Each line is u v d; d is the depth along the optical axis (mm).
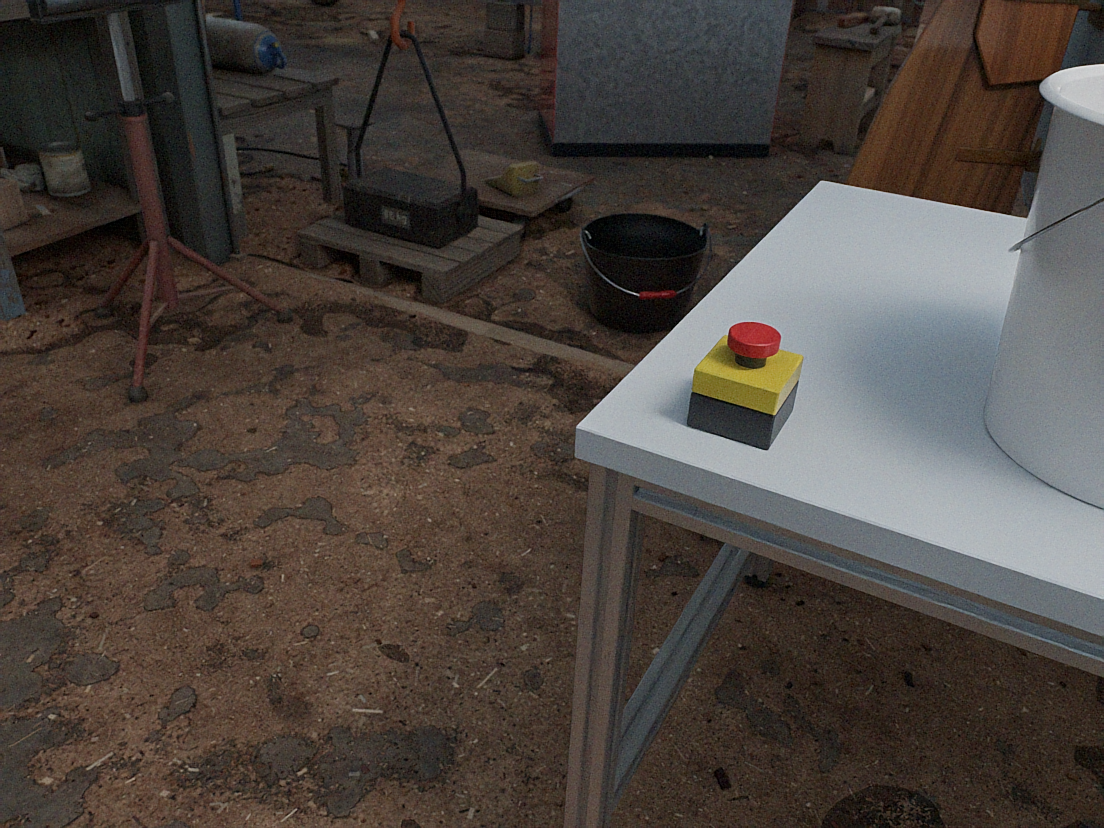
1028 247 674
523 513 1780
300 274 2655
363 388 2154
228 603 1547
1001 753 1345
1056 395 659
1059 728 1387
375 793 1253
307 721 1350
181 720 1343
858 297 964
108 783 1252
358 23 6124
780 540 711
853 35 3752
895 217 1176
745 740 1348
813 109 3900
